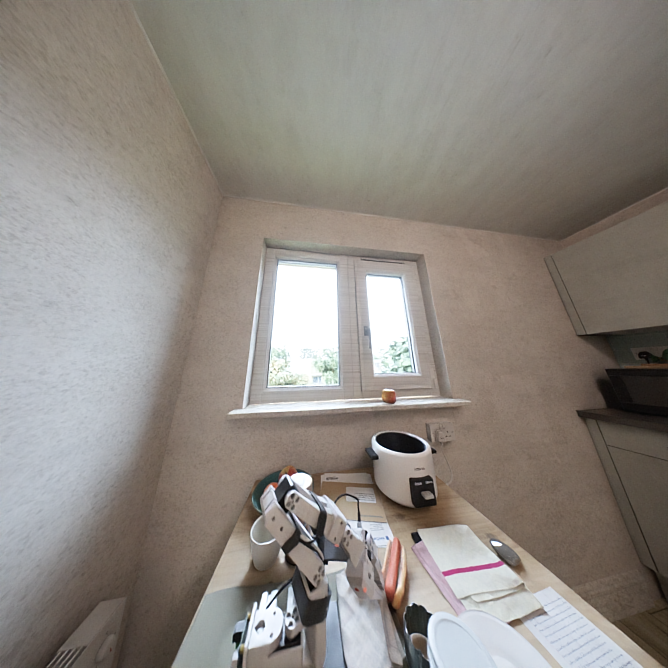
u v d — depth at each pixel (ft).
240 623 0.740
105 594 1.588
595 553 2.722
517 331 3.755
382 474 1.893
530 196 3.623
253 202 3.589
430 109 2.373
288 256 3.688
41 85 1.138
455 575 1.150
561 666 0.821
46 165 1.168
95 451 1.484
